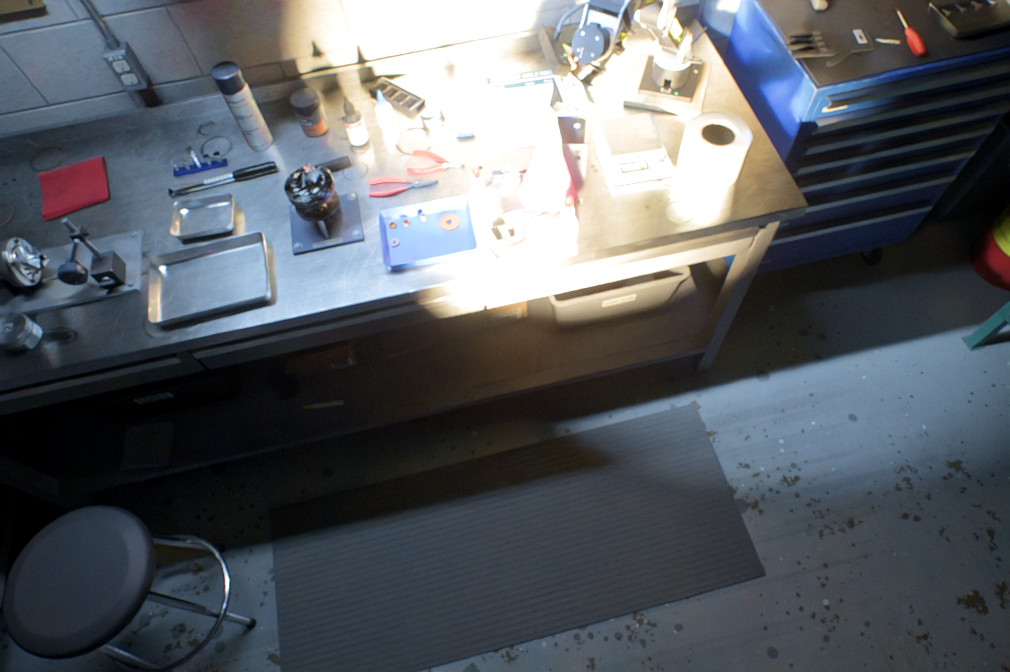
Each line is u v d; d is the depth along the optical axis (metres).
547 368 2.167
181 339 1.447
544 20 1.822
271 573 2.083
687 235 1.531
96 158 1.724
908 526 2.048
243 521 2.170
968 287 2.461
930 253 2.546
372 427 2.126
